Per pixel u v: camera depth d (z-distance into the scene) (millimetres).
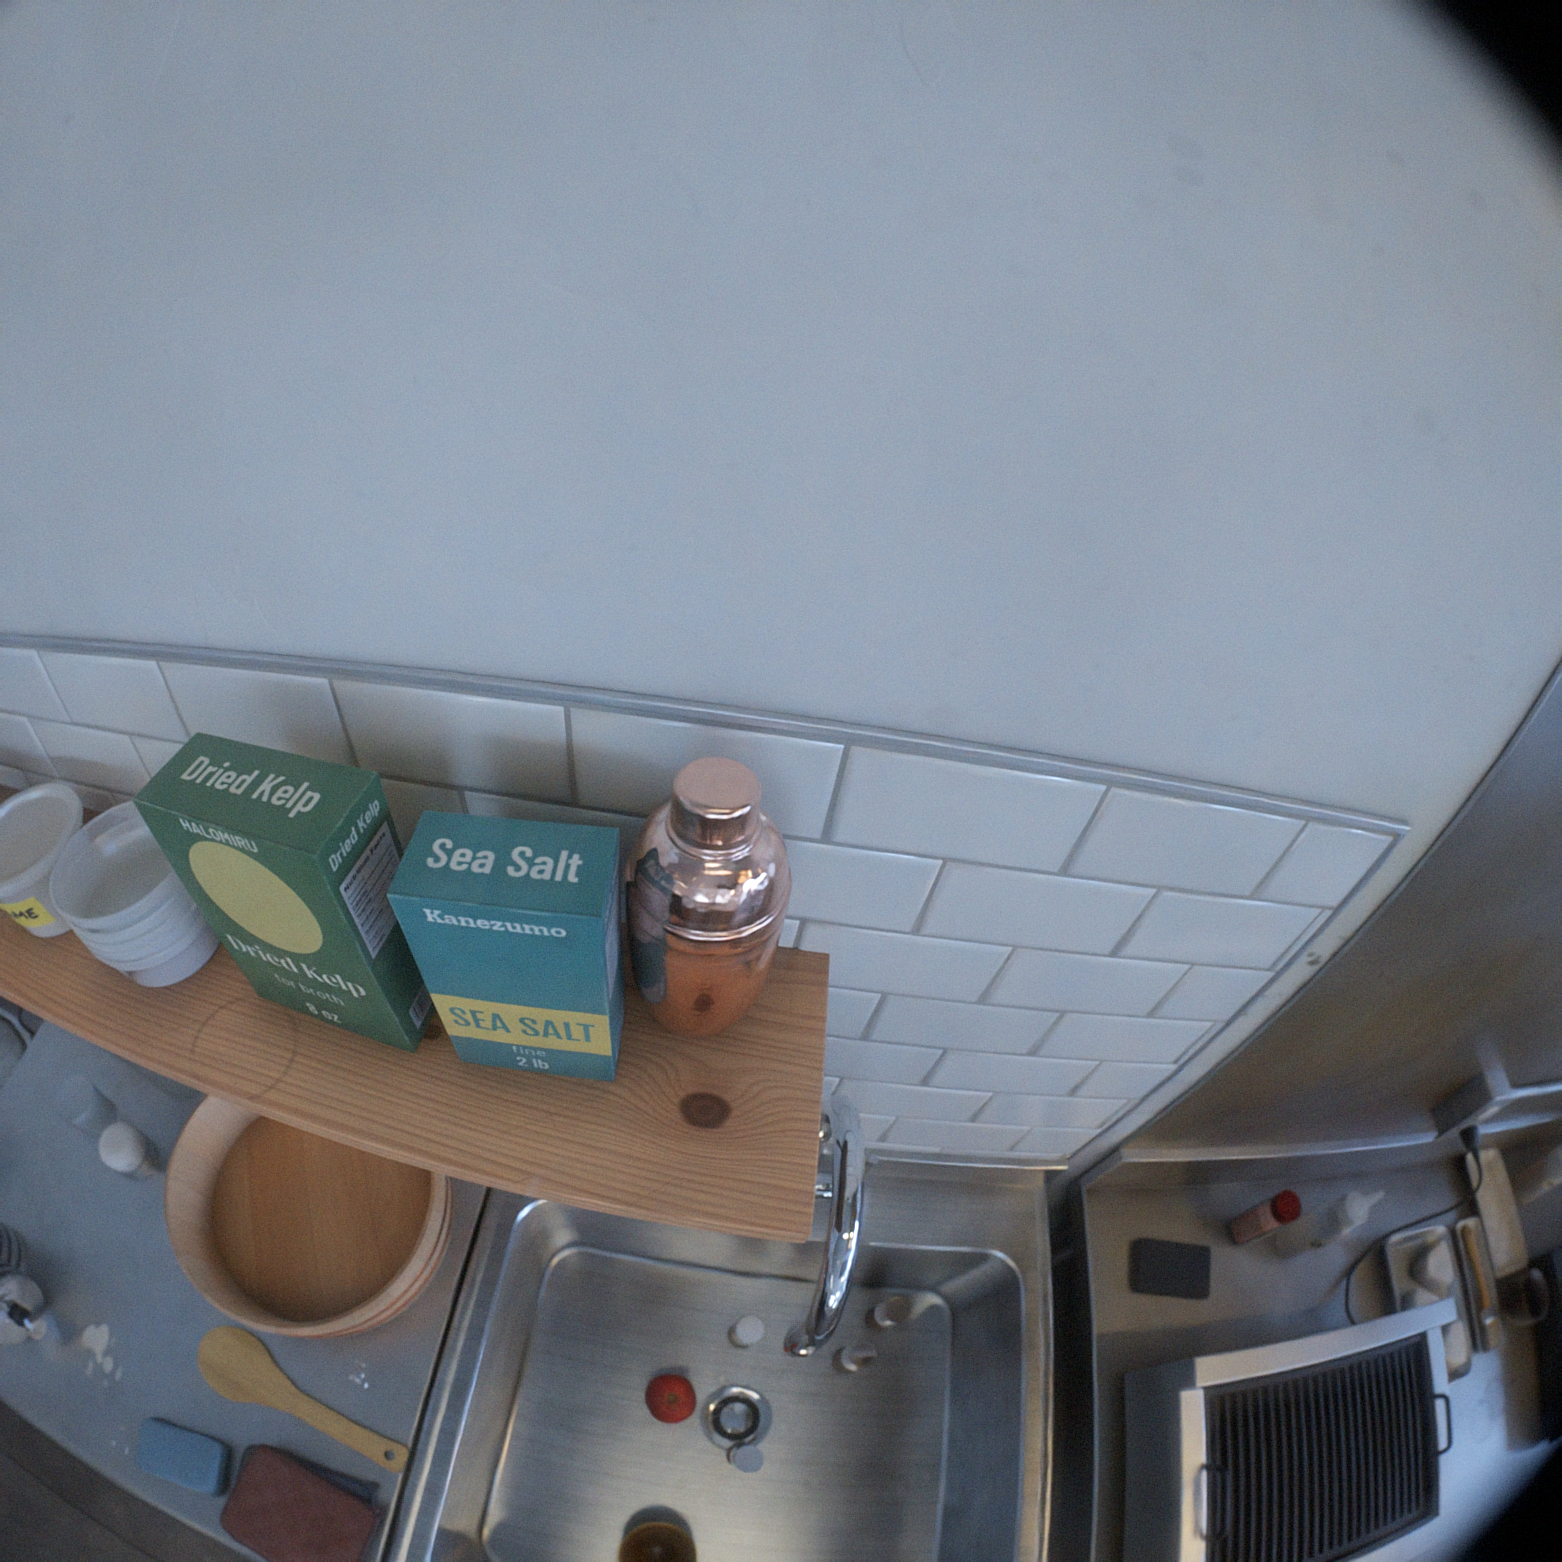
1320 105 132
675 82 188
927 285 228
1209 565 277
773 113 192
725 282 240
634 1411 705
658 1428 690
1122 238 197
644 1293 823
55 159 193
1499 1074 522
